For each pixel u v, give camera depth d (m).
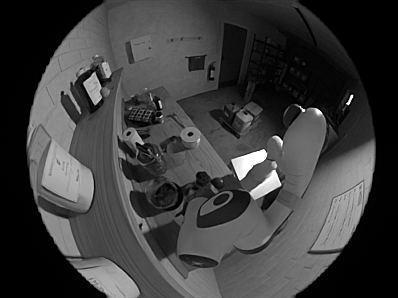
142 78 1.698
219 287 0.378
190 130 0.822
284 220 0.156
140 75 1.622
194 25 1.215
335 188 0.421
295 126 0.181
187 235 0.147
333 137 0.902
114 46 0.833
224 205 0.152
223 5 0.822
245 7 0.765
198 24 1.217
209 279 0.461
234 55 2.261
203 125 2.172
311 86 2.478
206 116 2.319
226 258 0.927
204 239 0.128
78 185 0.081
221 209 0.149
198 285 0.289
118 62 1.134
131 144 0.652
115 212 0.108
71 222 0.062
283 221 0.156
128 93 1.749
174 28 1.138
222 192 0.195
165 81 2.052
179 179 0.717
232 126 2.024
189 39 1.462
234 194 0.168
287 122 0.298
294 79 3.113
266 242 0.135
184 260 0.111
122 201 0.120
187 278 0.288
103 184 0.128
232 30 1.541
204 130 2.102
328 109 1.669
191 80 2.380
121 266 0.057
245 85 3.339
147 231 0.428
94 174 0.135
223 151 1.861
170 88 2.263
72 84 0.164
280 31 1.559
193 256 0.106
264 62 2.601
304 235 0.410
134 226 0.108
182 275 0.300
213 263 0.103
